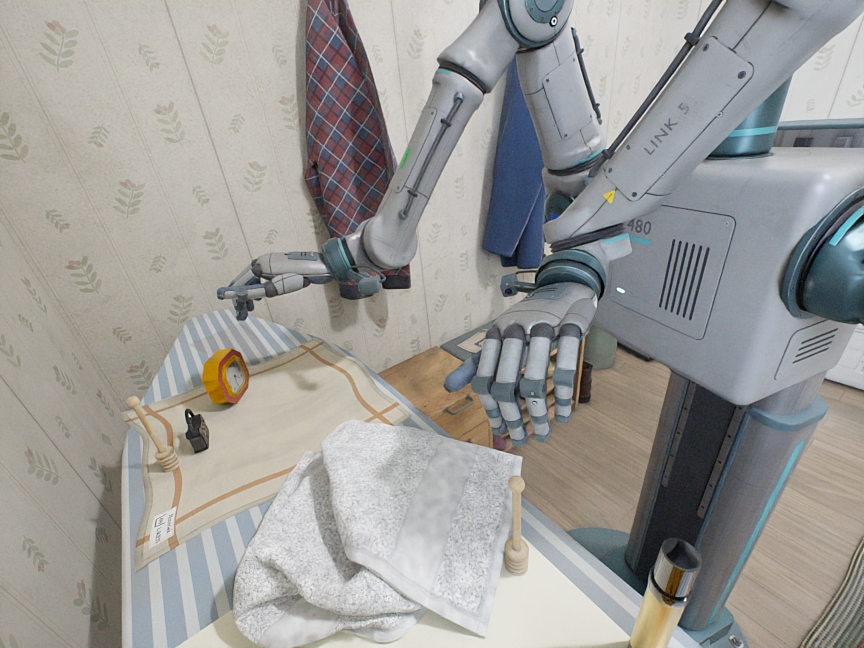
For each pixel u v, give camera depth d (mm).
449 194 1306
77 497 549
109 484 681
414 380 1305
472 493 365
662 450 779
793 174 324
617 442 1546
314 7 845
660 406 1699
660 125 298
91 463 646
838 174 309
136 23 738
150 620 329
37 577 396
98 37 715
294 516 350
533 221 1363
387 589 294
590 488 1375
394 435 420
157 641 314
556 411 289
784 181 327
